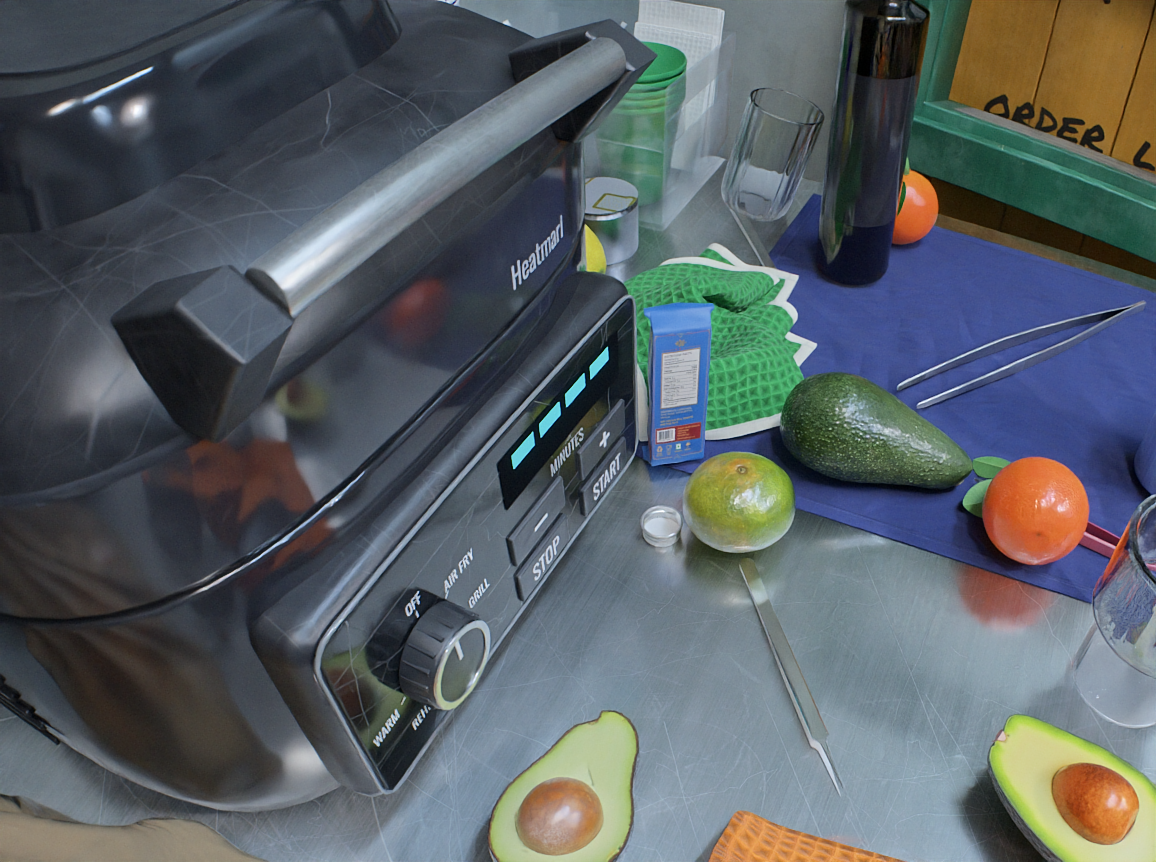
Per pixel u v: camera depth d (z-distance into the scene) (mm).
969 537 578
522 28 1037
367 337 283
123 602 248
